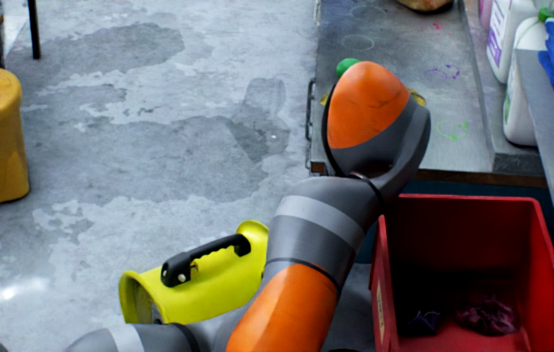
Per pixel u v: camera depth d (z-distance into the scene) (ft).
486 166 7.233
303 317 4.280
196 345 4.387
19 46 14.551
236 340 4.313
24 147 11.575
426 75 8.298
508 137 7.180
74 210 11.377
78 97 13.410
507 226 5.918
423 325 5.743
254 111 13.266
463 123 7.704
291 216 4.625
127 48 14.580
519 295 6.016
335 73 8.263
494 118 7.474
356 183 4.722
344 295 6.048
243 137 12.746
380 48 8.654
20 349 9.521
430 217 5.882
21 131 11.376
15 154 11.248
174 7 15.737
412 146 4.838
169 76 13.946
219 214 11.426
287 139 12.744
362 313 5.921
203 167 12.174
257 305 4.347
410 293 5.951
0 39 12.349
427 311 5.808
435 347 5.678
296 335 4.236
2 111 10.754
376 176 5.131
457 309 5.874
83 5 15.720
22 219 11.199
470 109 7.880
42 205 11.428
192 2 15.904
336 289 4.497
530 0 7.509
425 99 7.901
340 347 5.681
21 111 13.076
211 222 11.300
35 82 13.704
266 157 12.398
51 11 15.523
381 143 4.852
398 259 6.071
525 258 5.918
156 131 12.789
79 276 10.451
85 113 13.085
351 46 8.663
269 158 12.382
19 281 10.336
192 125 12.934
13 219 11.191
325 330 4.354
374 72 4.862
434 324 5.766
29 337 9.665
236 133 12.816
